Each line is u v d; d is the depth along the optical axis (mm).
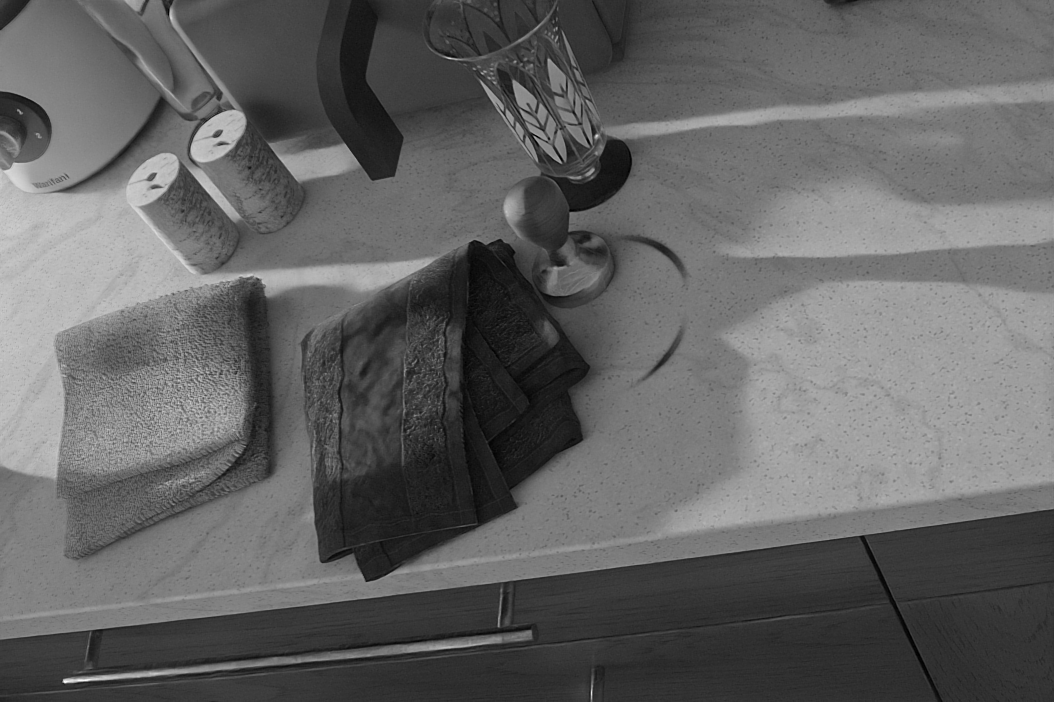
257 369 876
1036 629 955
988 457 738
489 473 786
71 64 955
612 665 983
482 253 848
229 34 849
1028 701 1075
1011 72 865
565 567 784
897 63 889
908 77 881
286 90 897
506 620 839
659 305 834
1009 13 890
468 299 843
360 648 850
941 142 849
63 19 944
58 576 841
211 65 872
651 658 974
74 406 876
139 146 1036
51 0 936
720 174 874
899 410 764
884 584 895
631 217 873
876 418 764
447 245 898
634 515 768
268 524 821
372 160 841
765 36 927
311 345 838
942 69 878
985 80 866
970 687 1043
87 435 862
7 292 994
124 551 838
